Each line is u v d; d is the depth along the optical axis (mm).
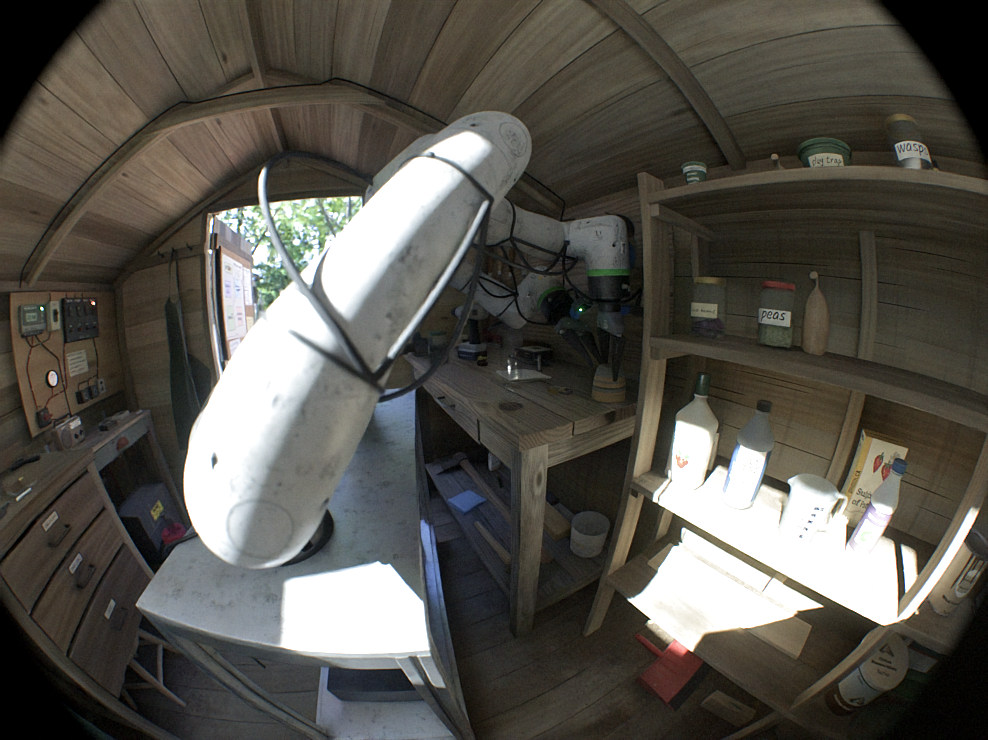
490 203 243
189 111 386
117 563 299
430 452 1696
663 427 854
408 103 696
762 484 482
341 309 179
